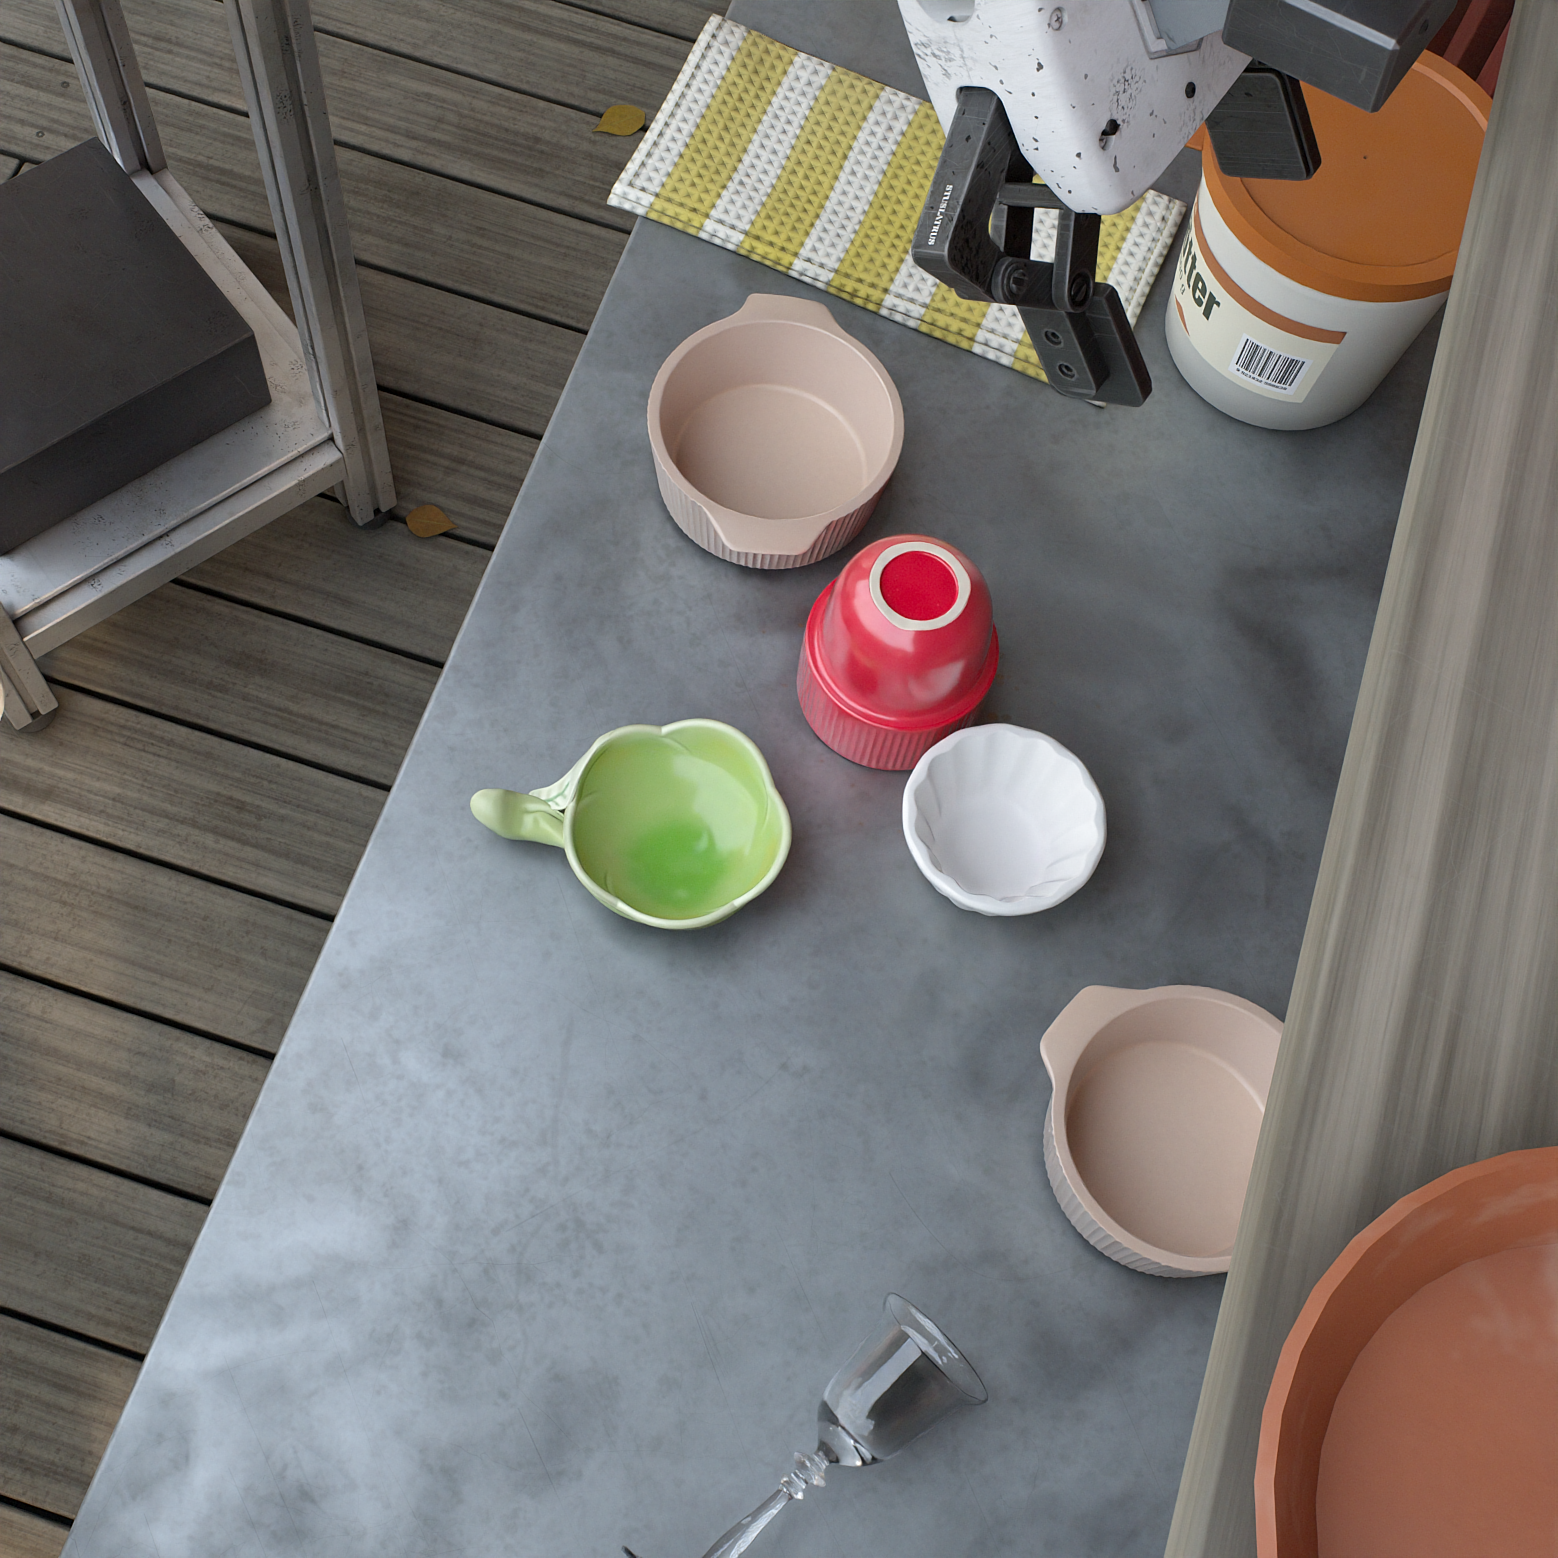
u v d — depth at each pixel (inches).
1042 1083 32.40
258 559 72.86
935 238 20.45
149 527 66.42
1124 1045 32.18
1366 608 36.19
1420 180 33.60
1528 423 18.33
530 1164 31.30
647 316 37.44
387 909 32.70
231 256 71.21
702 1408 30.11
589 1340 30.36
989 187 20.57
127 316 64.78
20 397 63.36
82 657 70.88
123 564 66.32
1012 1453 30.19
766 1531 29.52
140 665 70.93
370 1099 31.50
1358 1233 15.37
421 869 33.00
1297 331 34.43
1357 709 17.75
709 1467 29.80
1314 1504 14.30
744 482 35.83
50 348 64.12
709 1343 30.47
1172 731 34.97
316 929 67.74
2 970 70.36
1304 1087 15.79
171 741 69.93
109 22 65.75
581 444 36.29
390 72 81.64
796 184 38.58
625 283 37.68
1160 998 31.05
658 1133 31.63
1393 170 33.63
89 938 67.05
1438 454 18.16
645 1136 31.60
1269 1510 13.66
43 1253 63.10
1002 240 21.83
